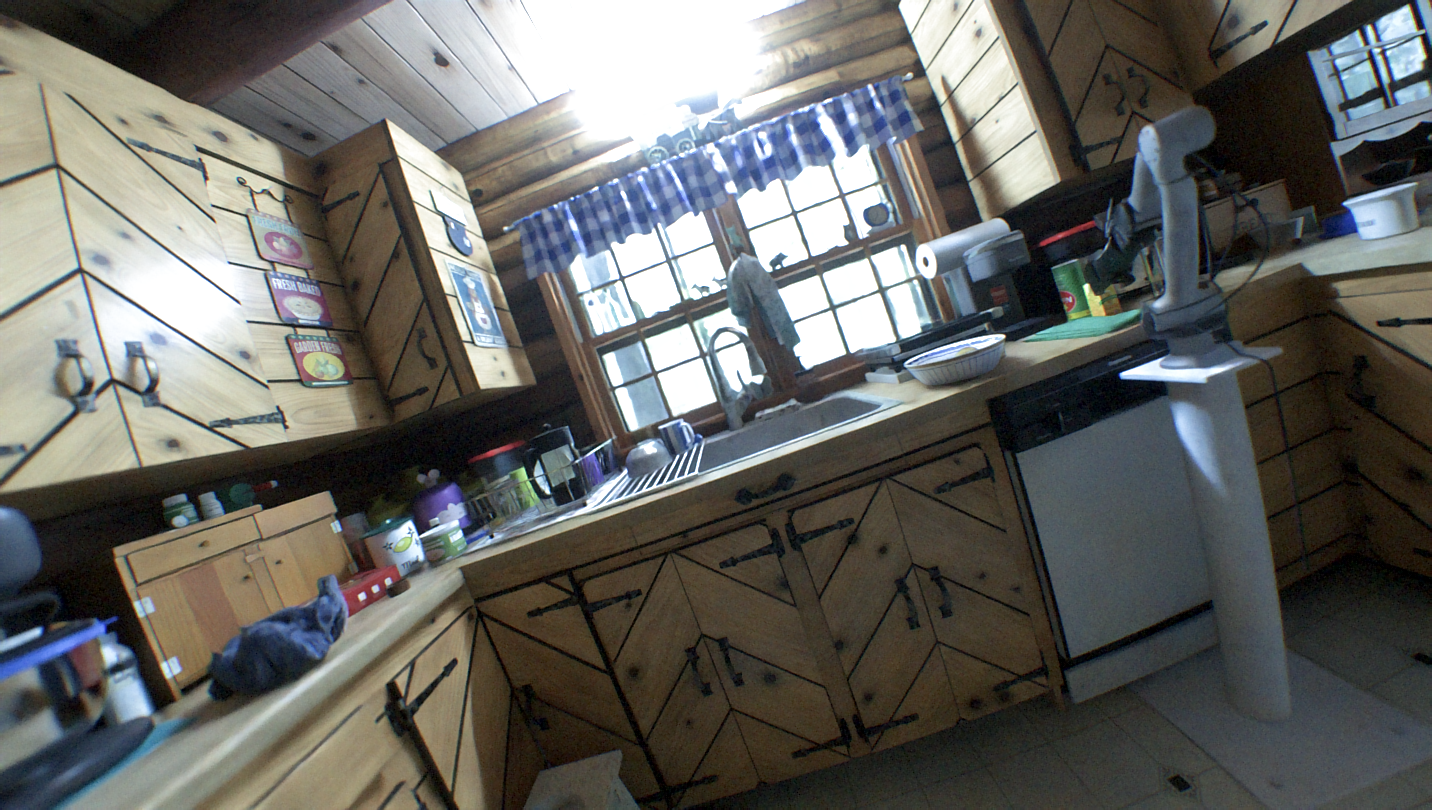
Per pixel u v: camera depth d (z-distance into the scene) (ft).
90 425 1.748
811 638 2.938
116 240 2.042
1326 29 2.496
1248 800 1.954
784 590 2.845
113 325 1.944
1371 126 3.201
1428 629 2.198
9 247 1.586
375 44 3.323
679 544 2.931
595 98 4.328
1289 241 3.172
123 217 2.107
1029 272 4.549
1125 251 2.518
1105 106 3.287
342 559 3.272
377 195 3.604
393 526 3.256
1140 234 2.363
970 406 2.784
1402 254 1.985
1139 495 2.682
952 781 2.797
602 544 2.955
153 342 2.113
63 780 1.259
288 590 2.795
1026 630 2.794
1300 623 2.689
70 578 1.991
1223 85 3.325
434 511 3.906
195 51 2.404
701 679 2.914
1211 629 2.765
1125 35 3.231
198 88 2.592
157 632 2.033
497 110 4.638
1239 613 2.248
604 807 2.313
